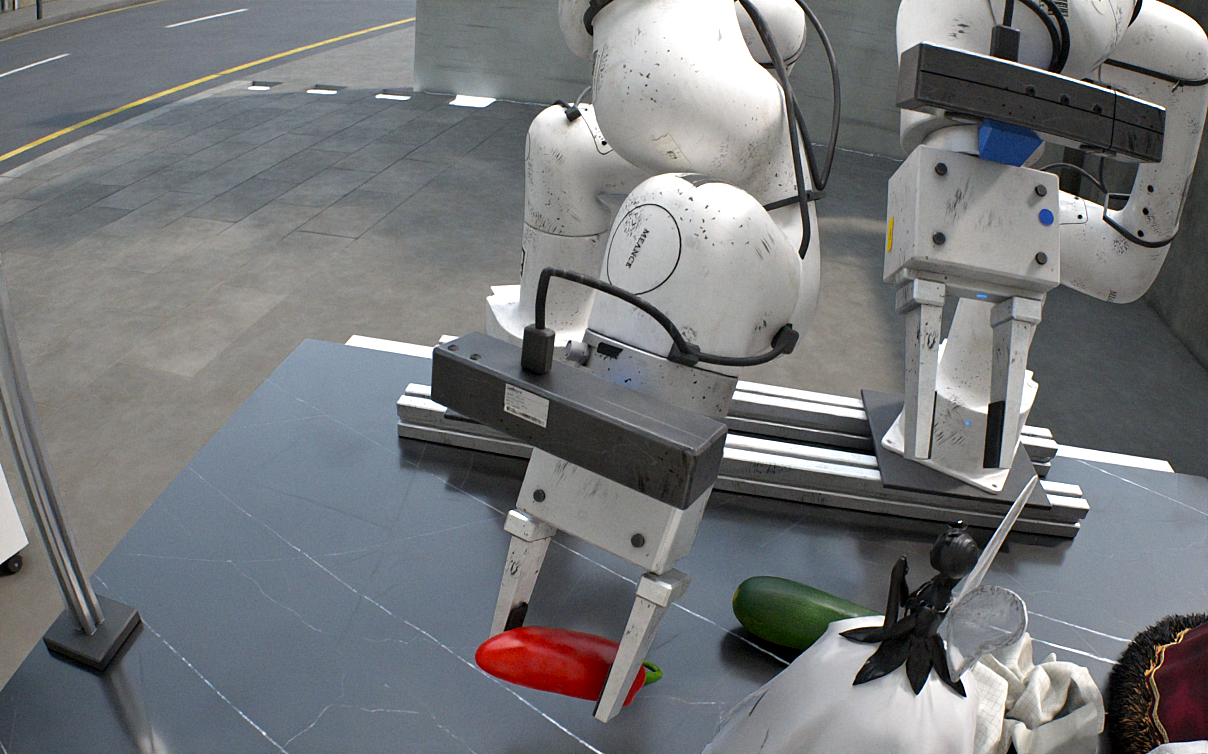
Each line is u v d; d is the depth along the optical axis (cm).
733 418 87.4
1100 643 62.4
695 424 31.0
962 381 74.2
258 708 51.4
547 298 75.6
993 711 52.2
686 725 54.4
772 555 71.0
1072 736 49.2
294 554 65.2
